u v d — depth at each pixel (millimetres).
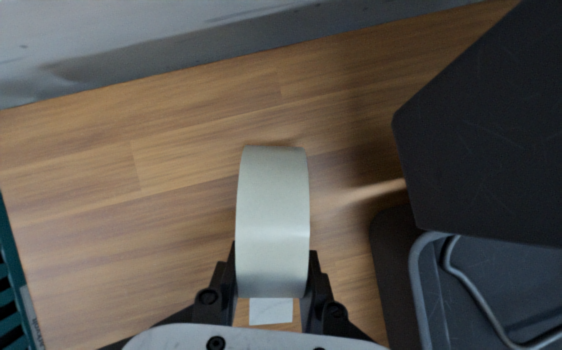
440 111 94
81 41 203
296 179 136
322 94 212
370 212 220
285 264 131
